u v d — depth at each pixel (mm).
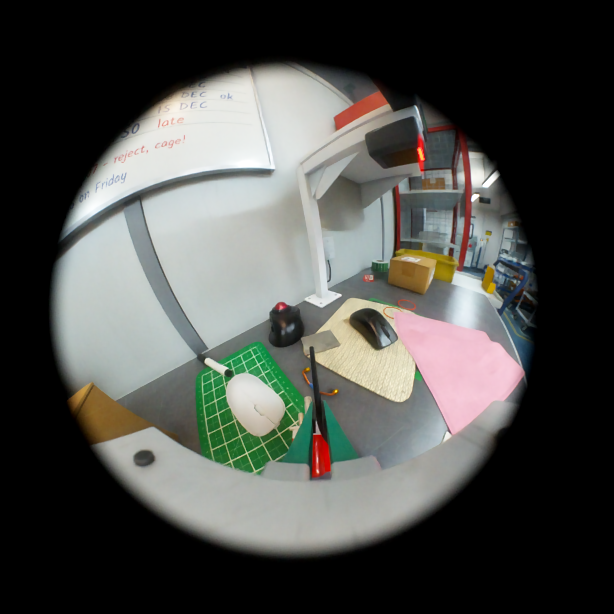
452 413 65
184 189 153
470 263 2020
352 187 415
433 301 266
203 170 144
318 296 404
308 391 168
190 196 168
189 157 113
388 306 294
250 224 275
